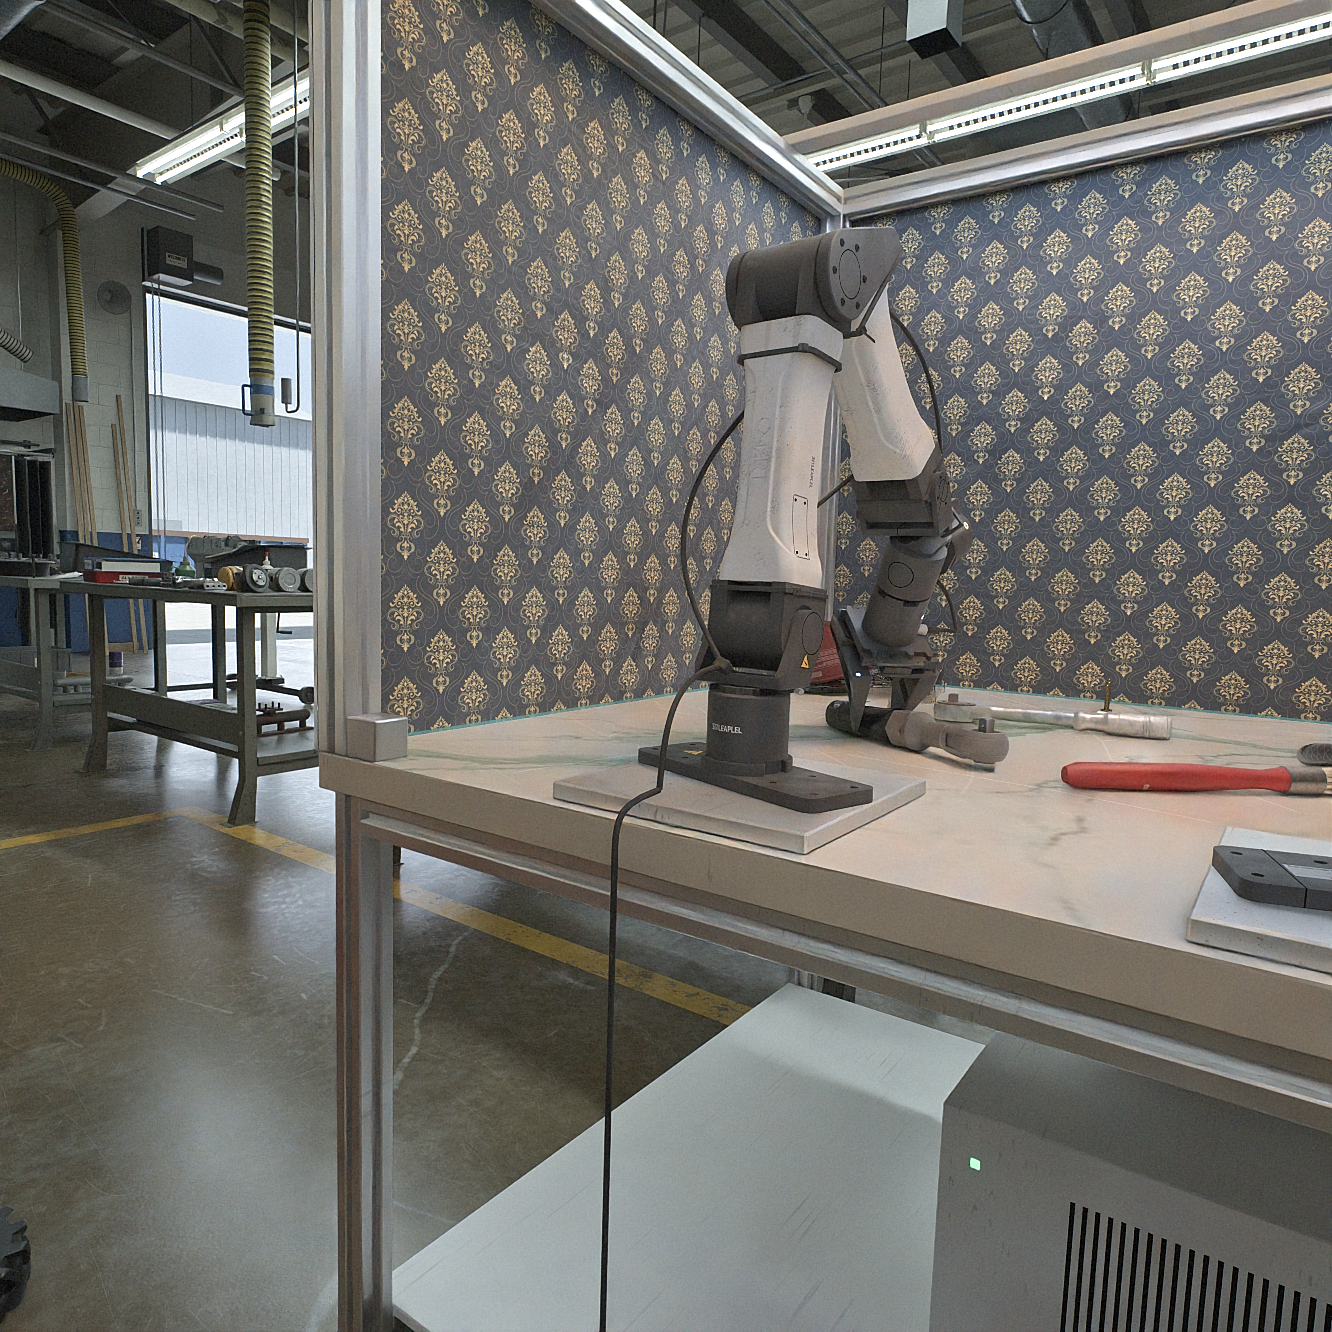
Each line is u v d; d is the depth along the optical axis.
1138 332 1.286
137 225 9.108
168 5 7.076
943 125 5.471
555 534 1.058
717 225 1.273
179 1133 1.518
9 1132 1.507
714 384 1.299
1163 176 1.257
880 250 0.701
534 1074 1.727
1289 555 1.200
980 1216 0.837
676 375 1.224
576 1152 1.136
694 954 2.296
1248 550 1.227
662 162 1.161
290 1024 1.887
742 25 6.949
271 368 4.805
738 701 0.664
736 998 2.063
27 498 8.006
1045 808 0.694
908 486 0.828
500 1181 1.423
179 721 3.638
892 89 7.965
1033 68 1.142
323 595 0.807
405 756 0.809
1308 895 0.450
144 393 9.291
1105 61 1.104
